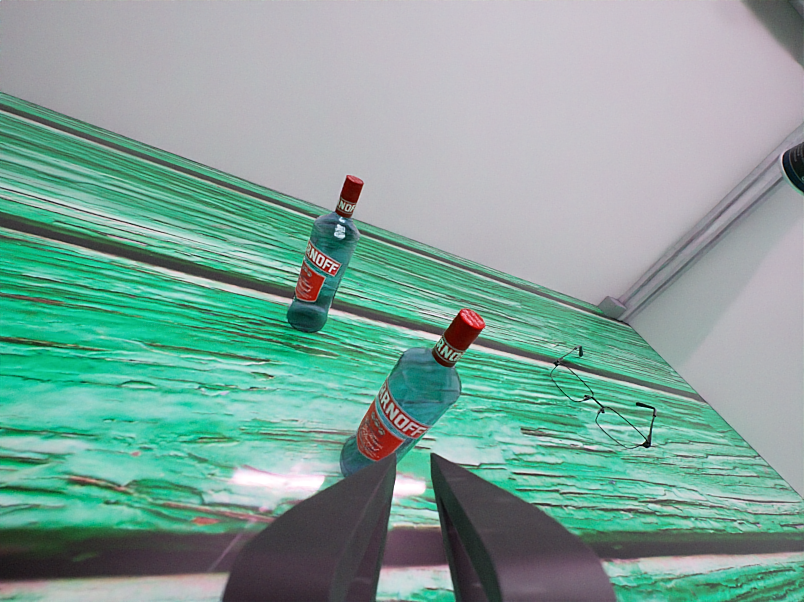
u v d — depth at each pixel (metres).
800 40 0.480
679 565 0.287
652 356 0.679
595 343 0.601
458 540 0.096
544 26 0.433
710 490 0.395
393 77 0.448
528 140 0.523
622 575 0.256
